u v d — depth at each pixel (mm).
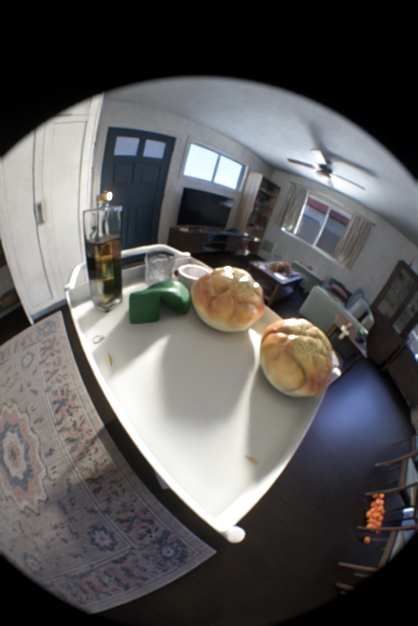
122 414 237
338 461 961
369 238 1504
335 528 552
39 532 289
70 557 270
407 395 1544
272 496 789
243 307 325
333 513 652
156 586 293
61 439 750
